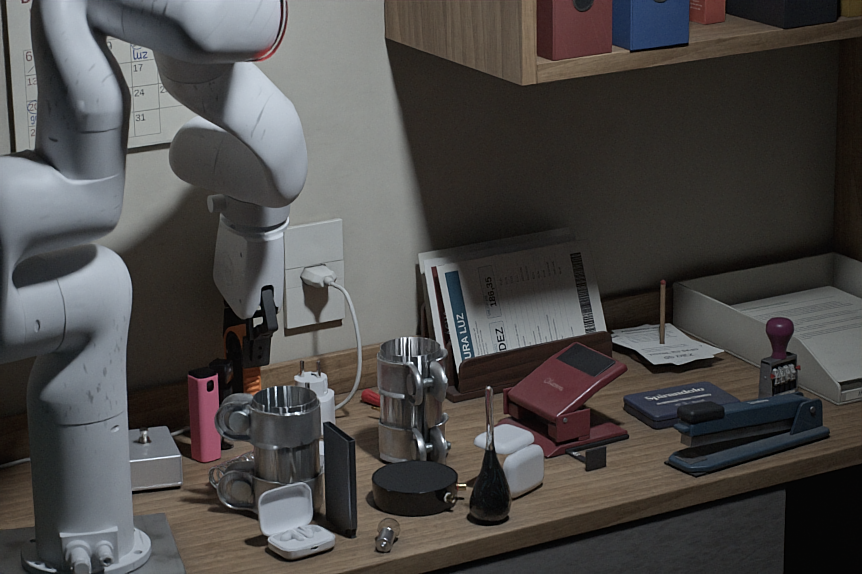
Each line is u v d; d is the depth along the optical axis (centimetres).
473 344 285.2
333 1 274.6
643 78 298.7
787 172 313.8
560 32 255.1
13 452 267.2
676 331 301.5
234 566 239.9
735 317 295.5
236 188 250.5
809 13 270.8
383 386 263.0
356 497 244.8
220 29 218.3
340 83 277.7
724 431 263.4
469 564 246.6
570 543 252.2
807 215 317.2
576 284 292.5
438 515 251.3
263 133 242.7
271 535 244.1
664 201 305.0
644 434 272.5
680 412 260.7
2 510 254.3
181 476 258.6
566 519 250.8
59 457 231.2
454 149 287.6
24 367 266.8
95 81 217.7
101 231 224.8
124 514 235.6
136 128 265.4
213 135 250.8
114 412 231.9
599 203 300.1
